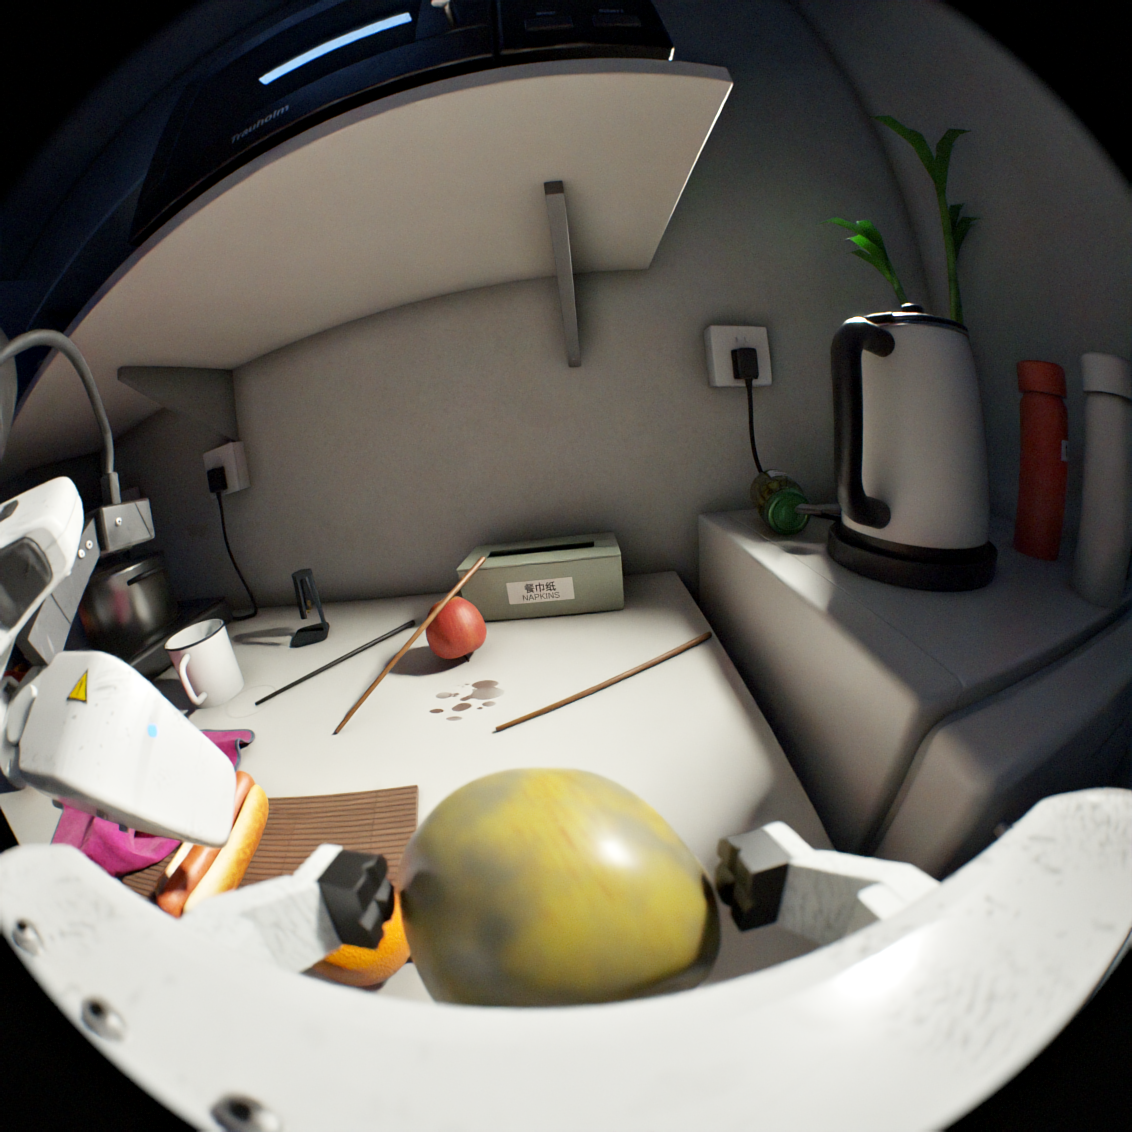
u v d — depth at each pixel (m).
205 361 0.444
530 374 0.556
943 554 0.246
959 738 0.125
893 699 0.173
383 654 0.465
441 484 0.606
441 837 0.075
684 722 0.306
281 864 0.177
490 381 0.559
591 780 0.093
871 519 0.267
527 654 0.440
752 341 0.496
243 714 0.343
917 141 0.191
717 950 0.060
